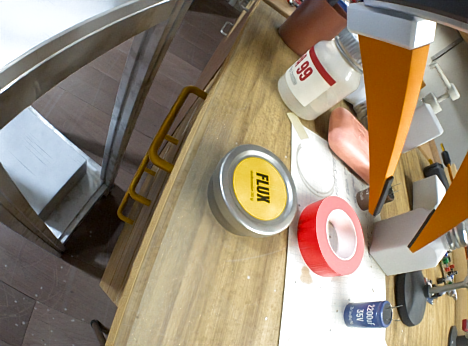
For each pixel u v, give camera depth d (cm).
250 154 15.5
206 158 16.5
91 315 65.7
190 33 147.1
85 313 65.0
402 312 21.1
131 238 36.5
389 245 20.4
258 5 31.9
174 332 11.0
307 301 16.0
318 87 20.7
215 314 12.5
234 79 21.4
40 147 56.3
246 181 14.5
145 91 40.2
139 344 9.9
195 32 150.2
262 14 31.0
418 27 6.0
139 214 42.4
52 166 56.6
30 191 51.1
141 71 33.9
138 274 11.5
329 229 20.2
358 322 15.9
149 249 12.3
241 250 15.1
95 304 68.0
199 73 136.0
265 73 24.5
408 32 6.3
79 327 61.8
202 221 14.5
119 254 43.5
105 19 15.6
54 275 64.6
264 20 30.4
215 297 13.0
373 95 9.5
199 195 15.1
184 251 13.2
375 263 22.2
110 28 17.5
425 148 53.9
